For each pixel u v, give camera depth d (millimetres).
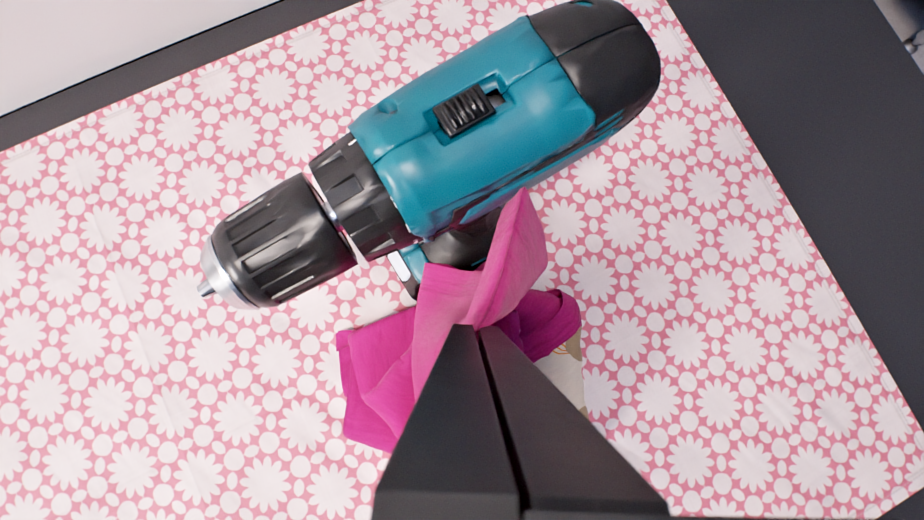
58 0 305
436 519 61
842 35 412
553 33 165
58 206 354
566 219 370
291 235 159
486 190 169
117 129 366
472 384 103
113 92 372
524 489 68
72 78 365
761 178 384
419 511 61
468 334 145
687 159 383
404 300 354
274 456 331
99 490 321
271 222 160
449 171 159
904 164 393
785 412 352
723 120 391
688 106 391
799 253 374
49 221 351
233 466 328
